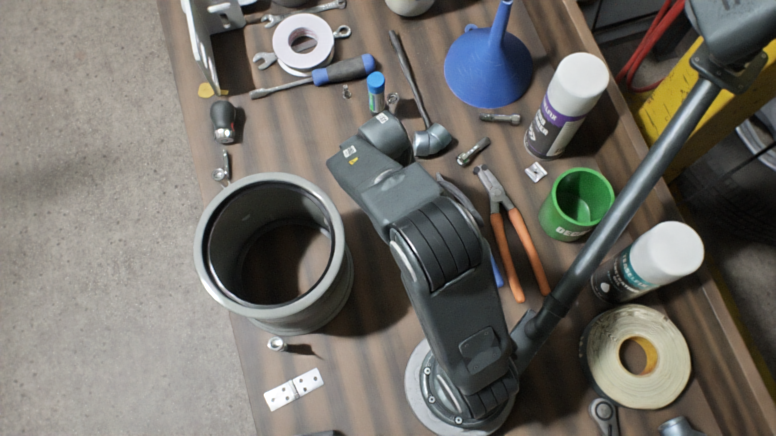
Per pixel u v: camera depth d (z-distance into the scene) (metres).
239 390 1.677
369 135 0.604
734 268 1.754
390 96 0.894
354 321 0.853
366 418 0.813
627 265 0.732
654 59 1.971
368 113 0.953
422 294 0.456
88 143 1.919
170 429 1.649
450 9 1.009
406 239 0.436
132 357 1.711
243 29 1.005
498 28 0.852
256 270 0.878
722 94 0.802
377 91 0.874
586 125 0.914
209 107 0.962
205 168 0.930
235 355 1.707
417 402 0.773
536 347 0.749
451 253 0.436
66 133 1.932
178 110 1.949
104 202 1.857
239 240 0.843
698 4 0.503
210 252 0.740
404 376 0.828
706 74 0.598
